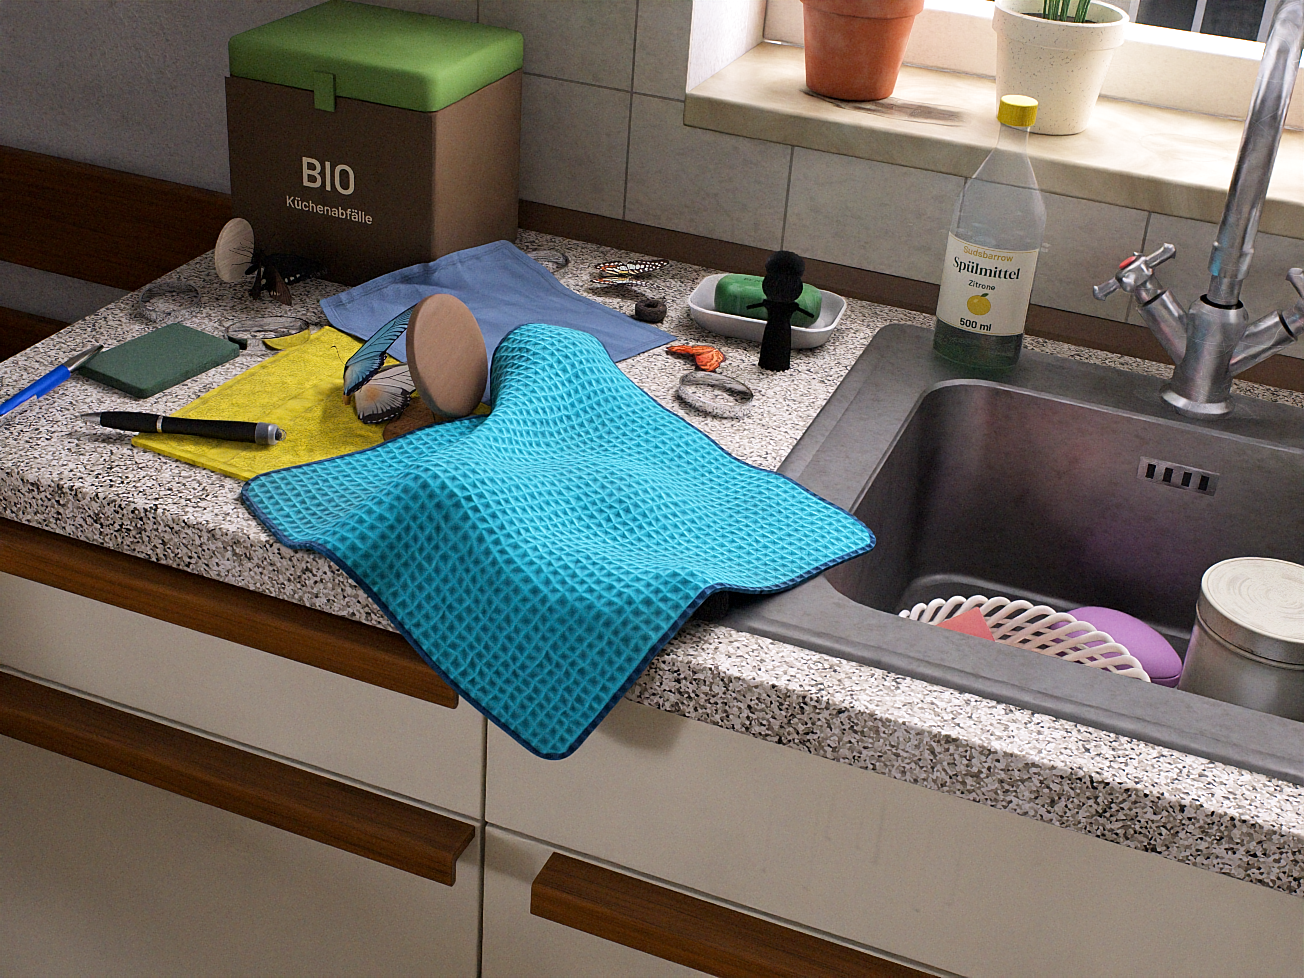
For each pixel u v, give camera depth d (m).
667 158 1.486
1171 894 0.938
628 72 1.465
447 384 1.178
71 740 1.178
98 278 1.743
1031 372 1.348
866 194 1.433
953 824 0.972
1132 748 0.925
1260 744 0.932
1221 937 0.938
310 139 1.359
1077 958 0.981
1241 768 0.916
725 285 1.368
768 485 1.144
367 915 1.195
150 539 1.084
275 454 1.140
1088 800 0.907
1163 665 1.242
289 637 1.056
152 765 1.158
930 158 1.393
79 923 1.325
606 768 1.052
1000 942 0.997
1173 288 1.371
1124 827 0.906
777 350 1.313
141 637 1.156
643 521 1.068
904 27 1.435
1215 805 0.887
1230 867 0.893
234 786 1.137
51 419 1.170
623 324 1.375
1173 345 1.289
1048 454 1.331
